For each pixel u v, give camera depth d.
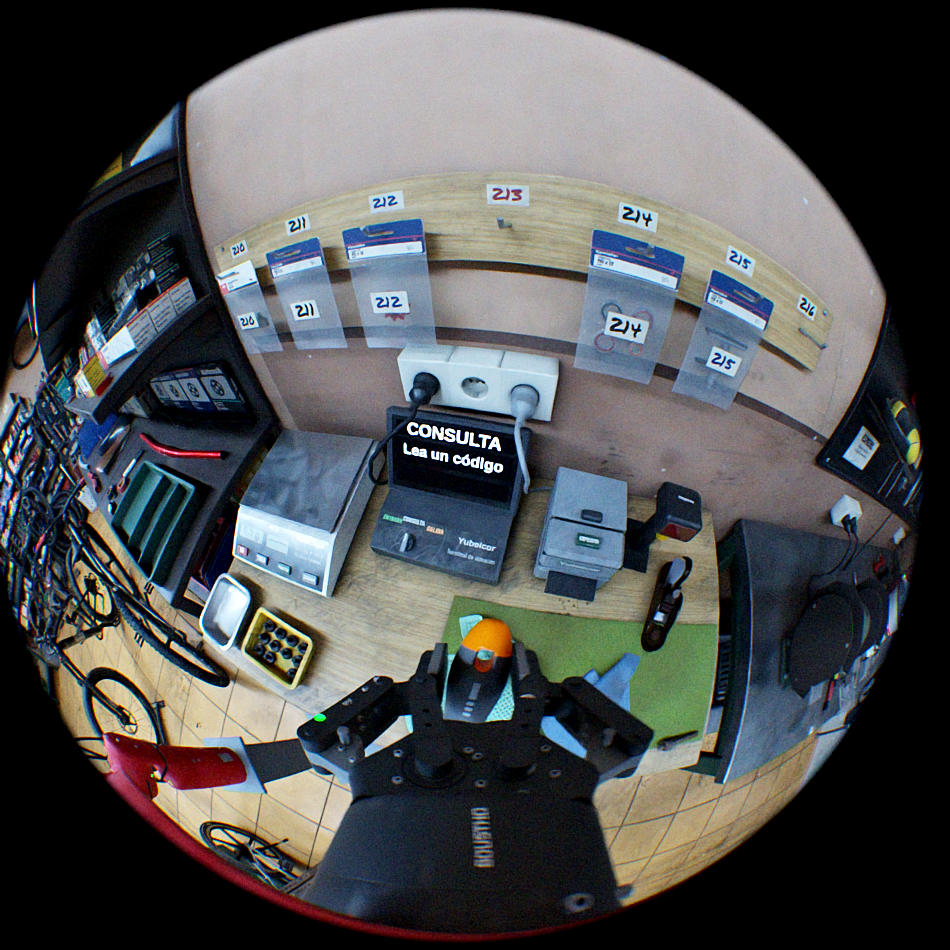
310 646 0.416
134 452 0.692
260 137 0.154
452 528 0.515
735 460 0.424
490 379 0.420
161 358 0.334
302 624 0.466
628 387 0.408
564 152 0.178
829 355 0.170
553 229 0.253
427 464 0.518
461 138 0.188
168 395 0.725
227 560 0.763
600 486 0.467
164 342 0.322
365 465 0.578
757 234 0.138
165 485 0.555
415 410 0.416
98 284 0.294
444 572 0.513
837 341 0.140
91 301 0.368
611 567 0.396
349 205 0.264
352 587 0.510
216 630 0.438
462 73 0.099
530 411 0.400
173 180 0.142
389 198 0.255
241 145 0.155
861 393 0.136
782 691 0.236
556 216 0.239
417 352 0.436
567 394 0.456
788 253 0.122
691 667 0.357
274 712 0.987
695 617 0.414
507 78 0.100
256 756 0.340
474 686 0.140
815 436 0.282
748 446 0.388
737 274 0.191
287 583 0.513
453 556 0.499
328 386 0.574
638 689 0.359
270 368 0.566
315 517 0.500
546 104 0.125
